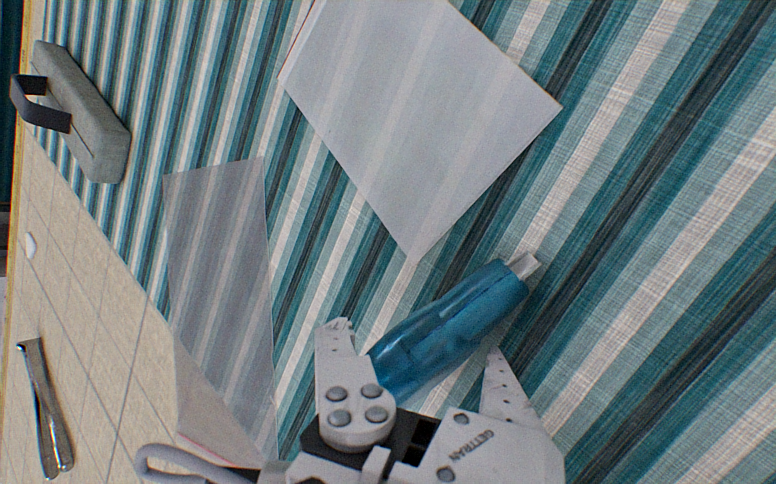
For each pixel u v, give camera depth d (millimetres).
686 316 145
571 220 166
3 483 886
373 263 229
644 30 147
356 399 113
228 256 314
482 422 113
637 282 154
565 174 166
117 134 386
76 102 401
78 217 505
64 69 436
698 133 140
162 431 404
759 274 133
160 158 368
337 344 162
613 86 154
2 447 868
